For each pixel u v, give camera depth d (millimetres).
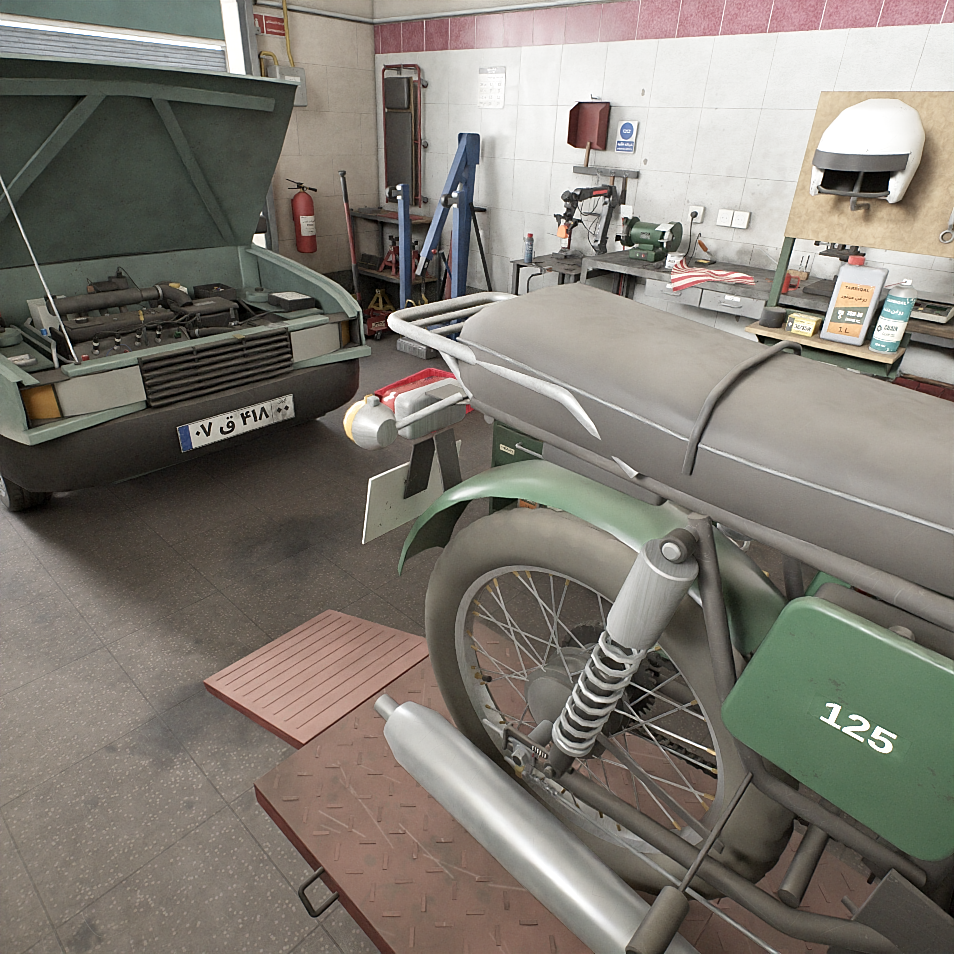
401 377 4381
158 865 1484
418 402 864
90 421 2275
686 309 3967
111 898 1418
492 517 879
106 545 2566
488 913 961
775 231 3476
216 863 1492
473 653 1062
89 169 2592
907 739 479
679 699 908
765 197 3453
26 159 2401
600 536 760
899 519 446
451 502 869
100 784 1656
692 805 1128
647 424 540
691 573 548
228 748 1764
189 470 3131
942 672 446
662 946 568
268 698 1409
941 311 2766
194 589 2349
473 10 4254
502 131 4439
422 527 1014
